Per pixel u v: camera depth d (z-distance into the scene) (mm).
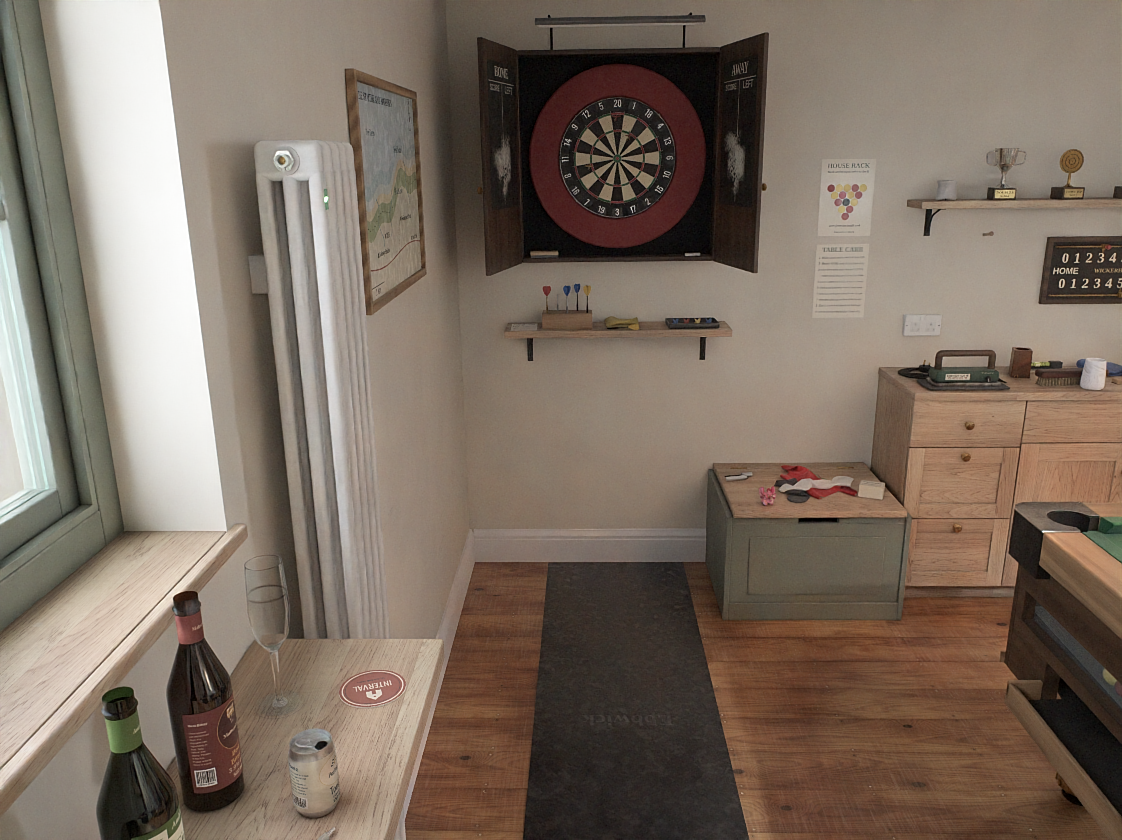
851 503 3421
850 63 3425
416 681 1293
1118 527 2291
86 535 1212
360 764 1117
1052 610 2259
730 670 3161
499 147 3198
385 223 2316
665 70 3434
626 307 3712
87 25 1119
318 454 1438
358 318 1524
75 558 1185
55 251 1146
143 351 1237
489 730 2848
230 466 1326
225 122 1313
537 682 3097
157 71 1132
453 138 3538
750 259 3175
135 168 1167
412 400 2714
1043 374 3395
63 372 1178
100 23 1118
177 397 1254
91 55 1129
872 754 2709
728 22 3395
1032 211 3564
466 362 3795
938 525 3504
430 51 3061
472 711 2947
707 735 2802
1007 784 2571
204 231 1239
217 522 1307
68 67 1134
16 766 802
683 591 3729
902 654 3246
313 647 1387
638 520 3980
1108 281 3614
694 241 3614
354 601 1511
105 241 1195
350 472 1494
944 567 3562
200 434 1269
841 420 3827
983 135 3487
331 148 1392
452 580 3496
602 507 3966
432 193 3088
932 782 2584
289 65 1599
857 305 3683
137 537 1290
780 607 3477
